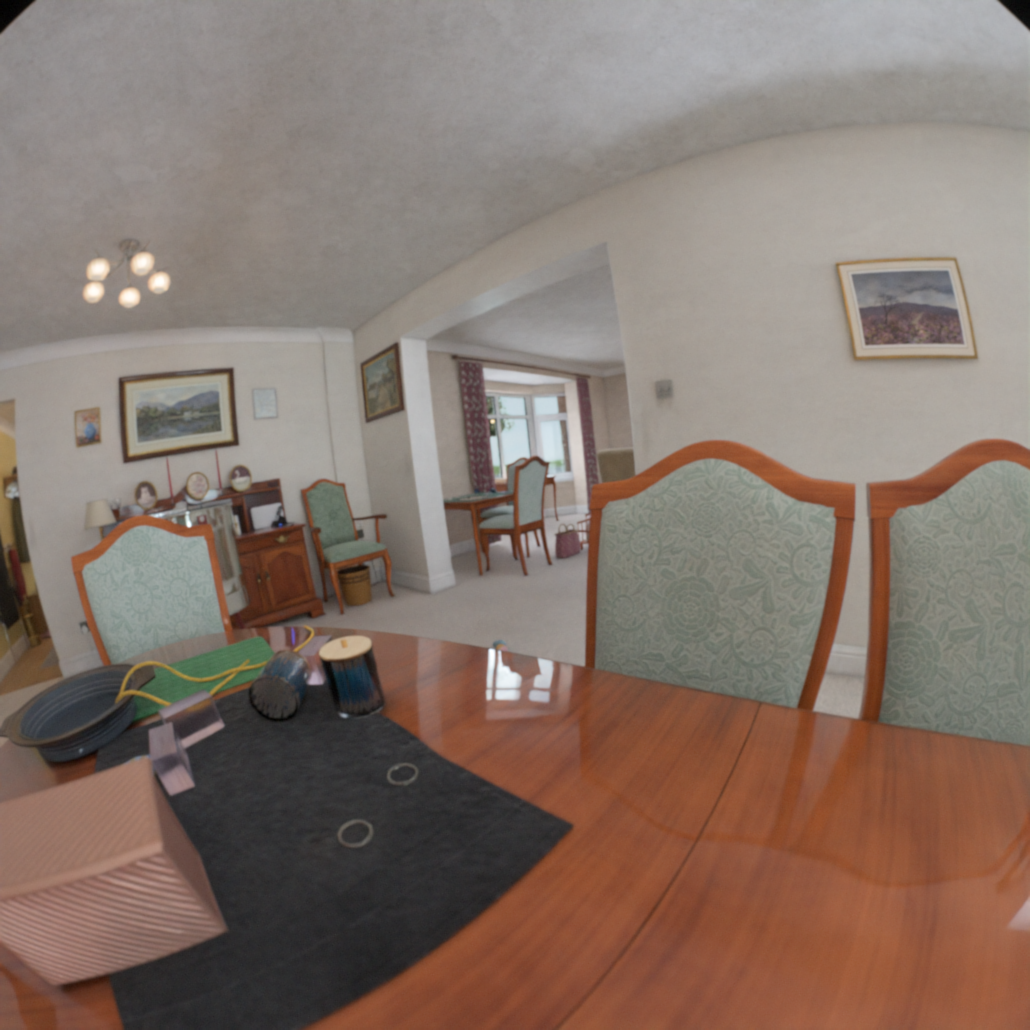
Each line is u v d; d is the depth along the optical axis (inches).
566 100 40.26
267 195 51.01
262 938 6.46
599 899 8.48
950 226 28.08
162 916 5.02
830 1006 3.12
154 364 90.14
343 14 18.45
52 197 21.59
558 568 149.86
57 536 71.30
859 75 19.54
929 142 22.89
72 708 15.89
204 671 23.48
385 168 53.19
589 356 229.11
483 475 192.83
